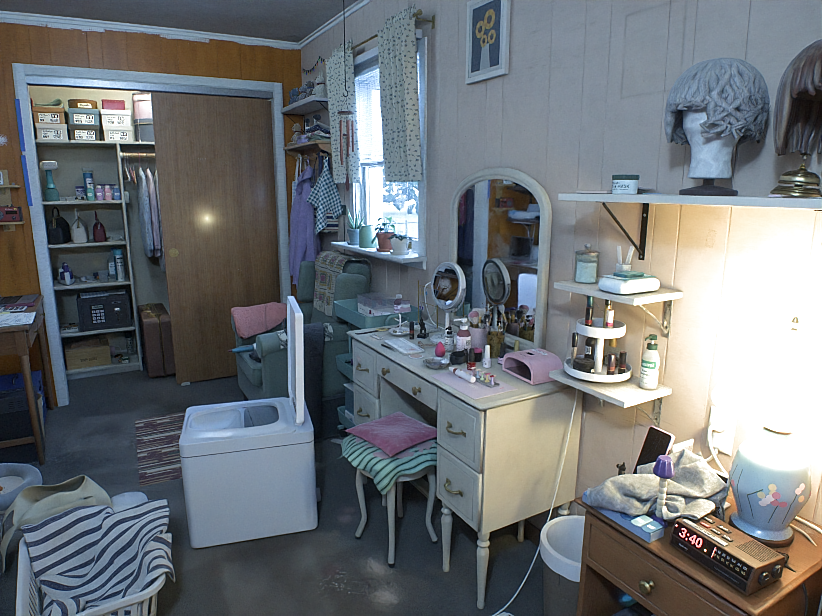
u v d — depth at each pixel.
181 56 3.480
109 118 3.849
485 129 2.156
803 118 1.095
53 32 3.118
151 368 3.966
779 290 1.265
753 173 1.288
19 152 3.150
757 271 1.306
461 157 2.315
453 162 2.370
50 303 3.370
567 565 1.587
